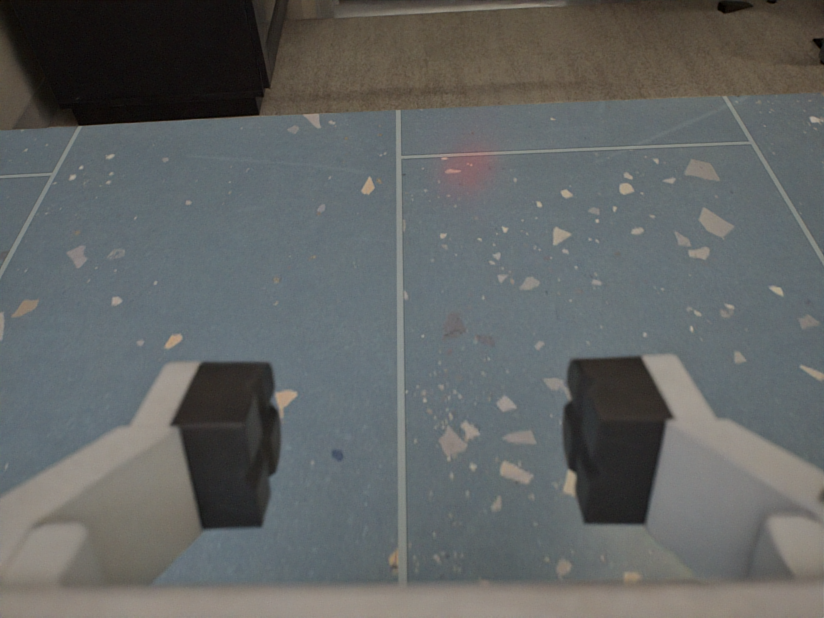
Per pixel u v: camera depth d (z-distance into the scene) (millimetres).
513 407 272
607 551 231
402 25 2332
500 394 276
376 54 2204
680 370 93
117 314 315
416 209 355
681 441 82
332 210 358
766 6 2319
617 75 2055
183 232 351
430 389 279
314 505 247
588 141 389
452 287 317
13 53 1850
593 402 87
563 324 299
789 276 312
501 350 291
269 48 1925
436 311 307
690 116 401
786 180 358
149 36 1784
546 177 368
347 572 230
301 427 270
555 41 2211
